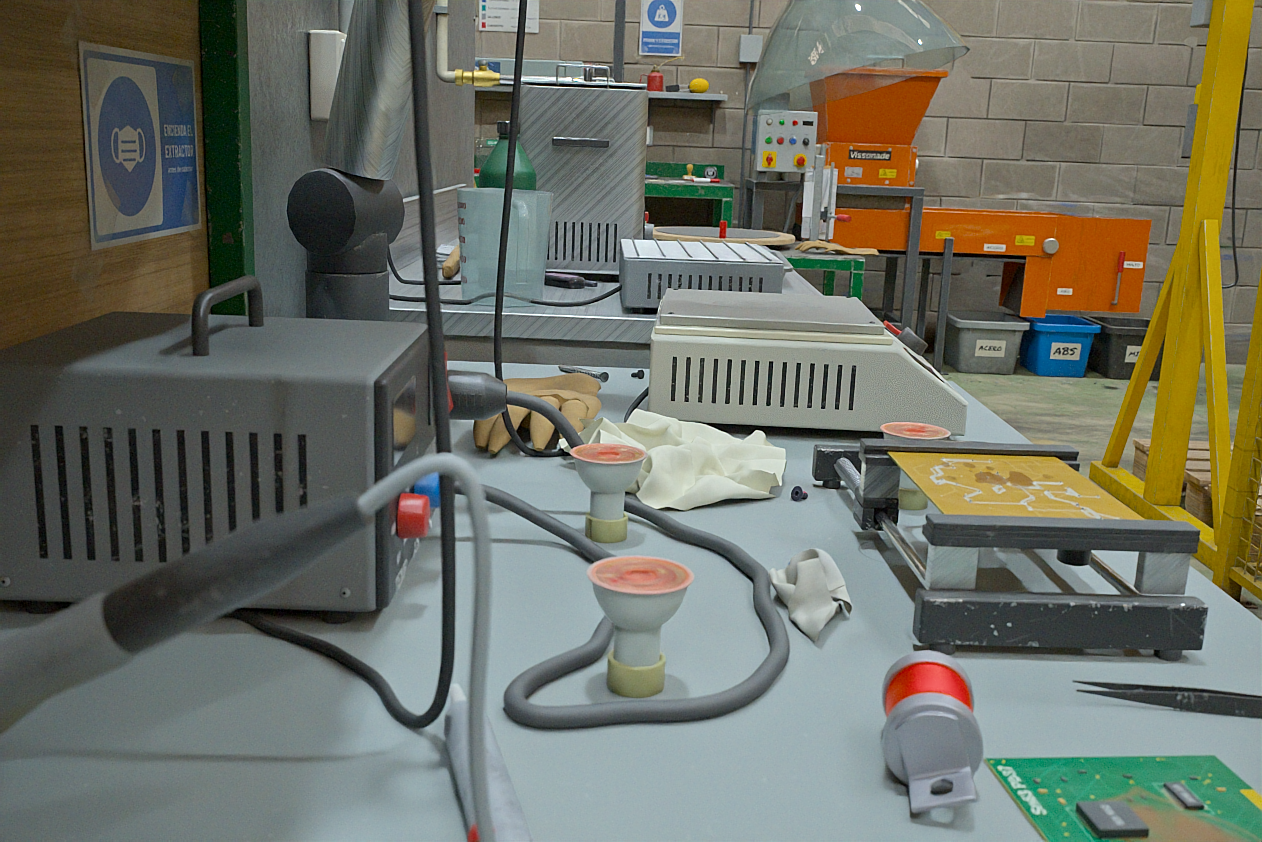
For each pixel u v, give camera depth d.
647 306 1.441
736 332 1.072
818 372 1.057
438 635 0.628
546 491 0.889
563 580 0.713
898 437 0.863
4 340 0.682
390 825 0.455
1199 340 3.463
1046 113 6.207
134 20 0.839
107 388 0.597
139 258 0.863
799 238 5.837
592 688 0.575
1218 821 0.478
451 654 0.499
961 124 6.221
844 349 1.052
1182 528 0.628
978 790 0.497
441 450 0.479
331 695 0.557
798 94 6.193
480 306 1.460
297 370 0.606
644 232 1.770
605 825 0.461
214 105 0.971
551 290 1.637
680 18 6.111
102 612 0.323
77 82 0.758
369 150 1.187
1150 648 0.629
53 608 0.636
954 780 0.480
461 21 2.535
